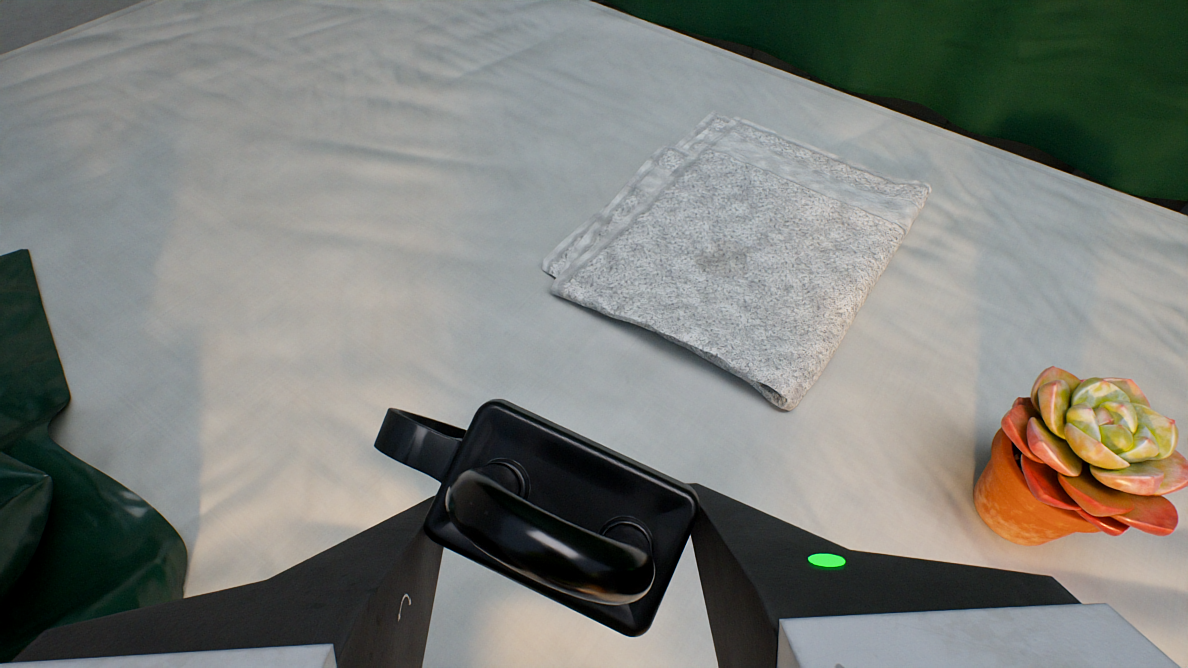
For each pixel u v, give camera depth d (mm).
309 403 388
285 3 690
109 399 386
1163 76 480
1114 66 500
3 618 291
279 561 330
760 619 82
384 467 364
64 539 329
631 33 673
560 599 112
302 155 533
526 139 556
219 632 79
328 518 345
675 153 530
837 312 416
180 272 450
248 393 391
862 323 439
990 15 527
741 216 478
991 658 68
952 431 389
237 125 556
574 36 666
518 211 499
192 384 394
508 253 471
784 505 357
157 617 82
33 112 558
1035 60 523
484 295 445
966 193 528
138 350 408
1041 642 70
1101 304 456
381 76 609
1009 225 505
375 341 418
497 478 96
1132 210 520
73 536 330
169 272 450
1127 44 487
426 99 588
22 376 388
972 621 73
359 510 348
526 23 680
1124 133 514
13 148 527
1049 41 511
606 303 422
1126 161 522
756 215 479
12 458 308
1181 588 336
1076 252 489
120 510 337
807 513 354
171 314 427
